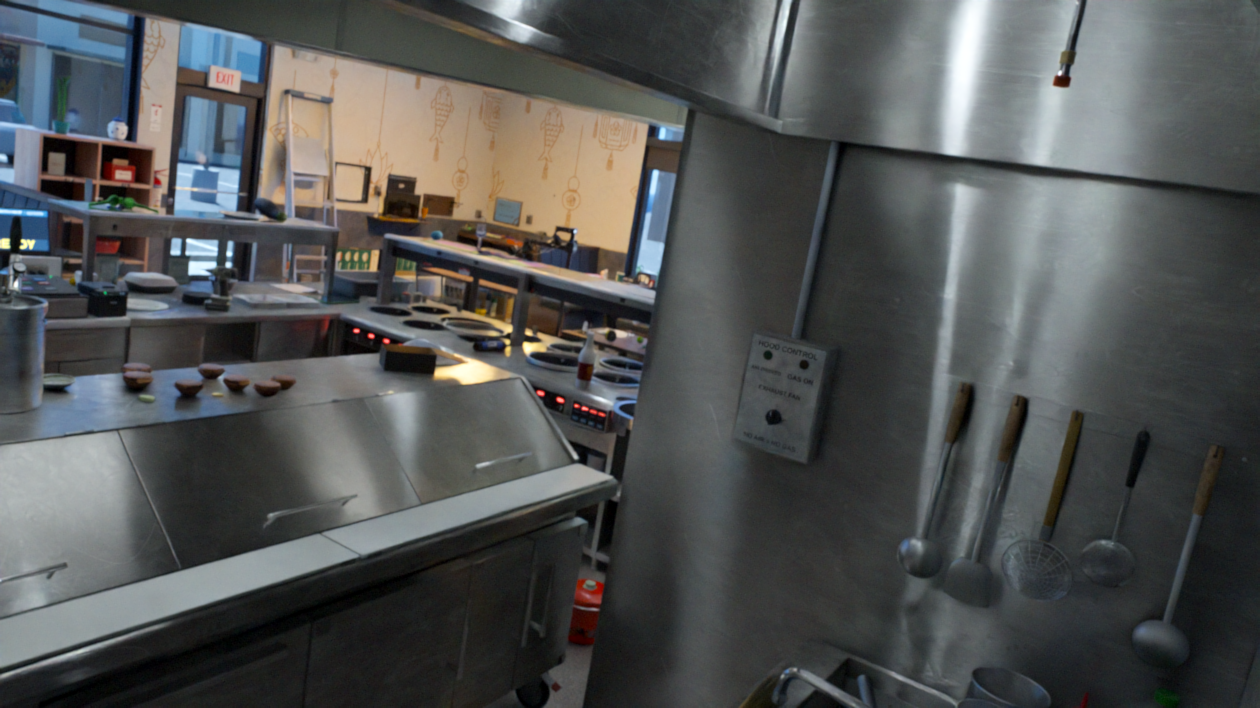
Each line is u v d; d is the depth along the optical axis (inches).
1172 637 72.10
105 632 66.68
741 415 93.55
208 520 82.46
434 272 344.26
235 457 88.62
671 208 99.45
